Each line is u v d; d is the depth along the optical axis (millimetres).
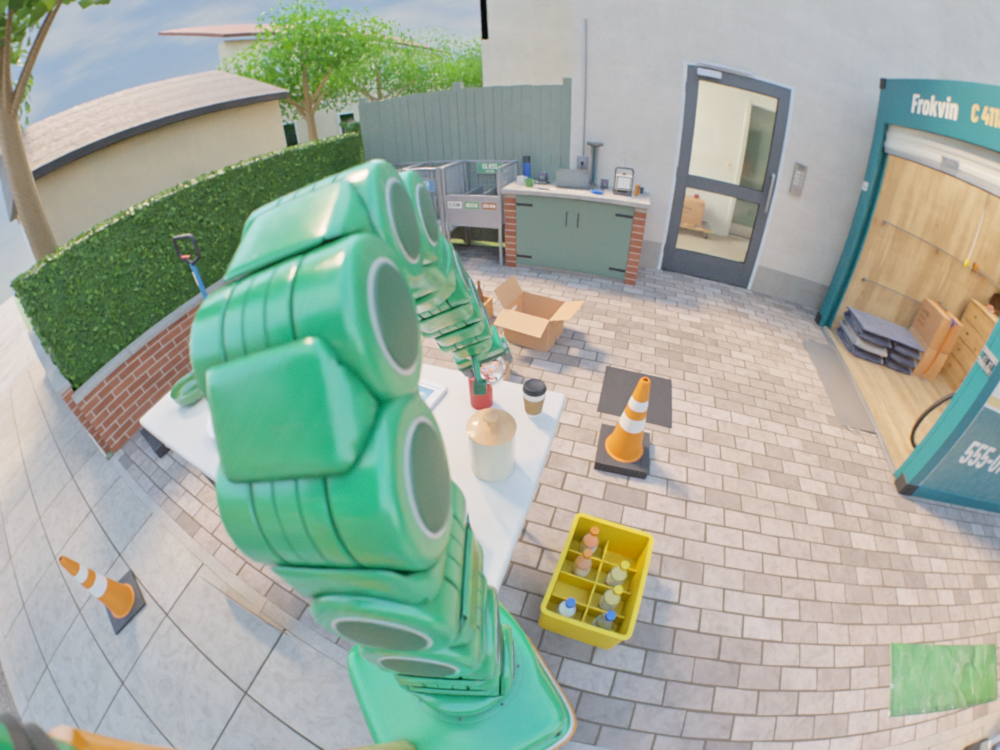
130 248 1815
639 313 2878
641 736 861
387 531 139
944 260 1674
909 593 918
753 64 1918
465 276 430
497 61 4198
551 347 2548
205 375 150
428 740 403
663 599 1248
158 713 779
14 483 1520
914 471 1247
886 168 1628
